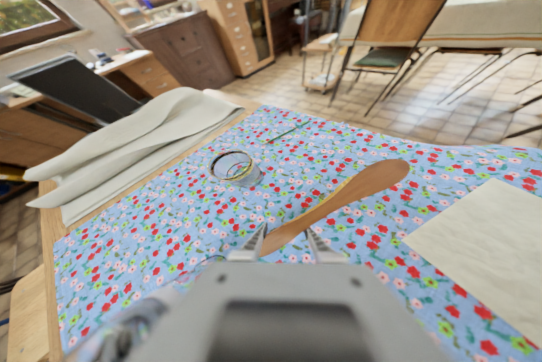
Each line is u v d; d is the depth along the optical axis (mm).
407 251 166
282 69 2159
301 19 1864
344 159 252
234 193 250
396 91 1298
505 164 199
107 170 299
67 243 249
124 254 220
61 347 169
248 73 2108
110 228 252
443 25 662
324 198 214
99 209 283
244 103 427
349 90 1544
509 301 132
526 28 564
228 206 237
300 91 1708
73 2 1094
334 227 192
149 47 1346
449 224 173
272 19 2084
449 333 128
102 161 363
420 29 674
